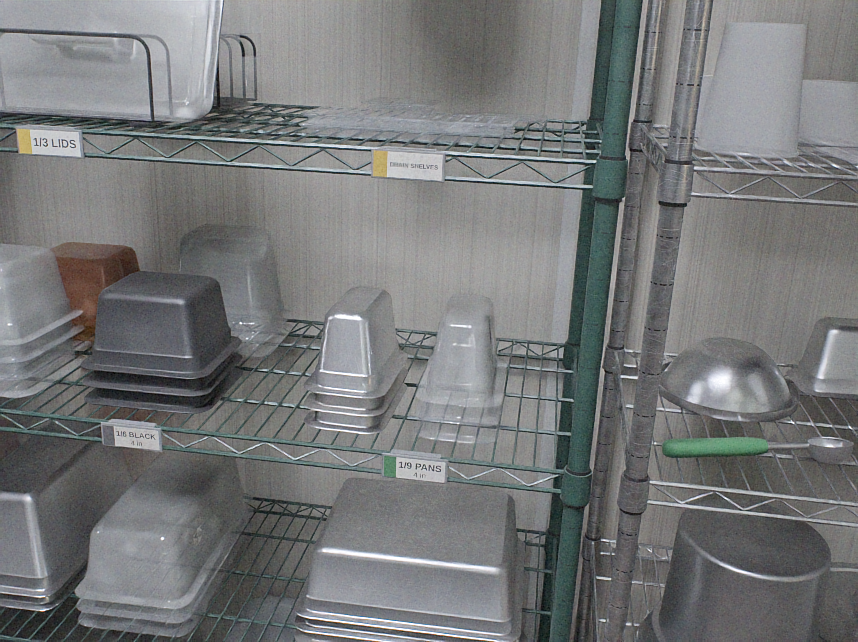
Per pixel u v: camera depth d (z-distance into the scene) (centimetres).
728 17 124.8
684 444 102.5
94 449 140.9
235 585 171.3
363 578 119.2
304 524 151.8
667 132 131.1
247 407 157.9
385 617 119.9
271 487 162.6
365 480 137.7
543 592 155.8
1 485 126.8
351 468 103.7
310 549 165.7
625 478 98.0
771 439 105.6
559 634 105.4
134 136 94.6
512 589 123.5
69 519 133.2
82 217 150.9
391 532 123.7
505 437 151.7
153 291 109.5
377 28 132.9
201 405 111.6
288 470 160.8
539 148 95.2
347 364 105.5
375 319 106.5
